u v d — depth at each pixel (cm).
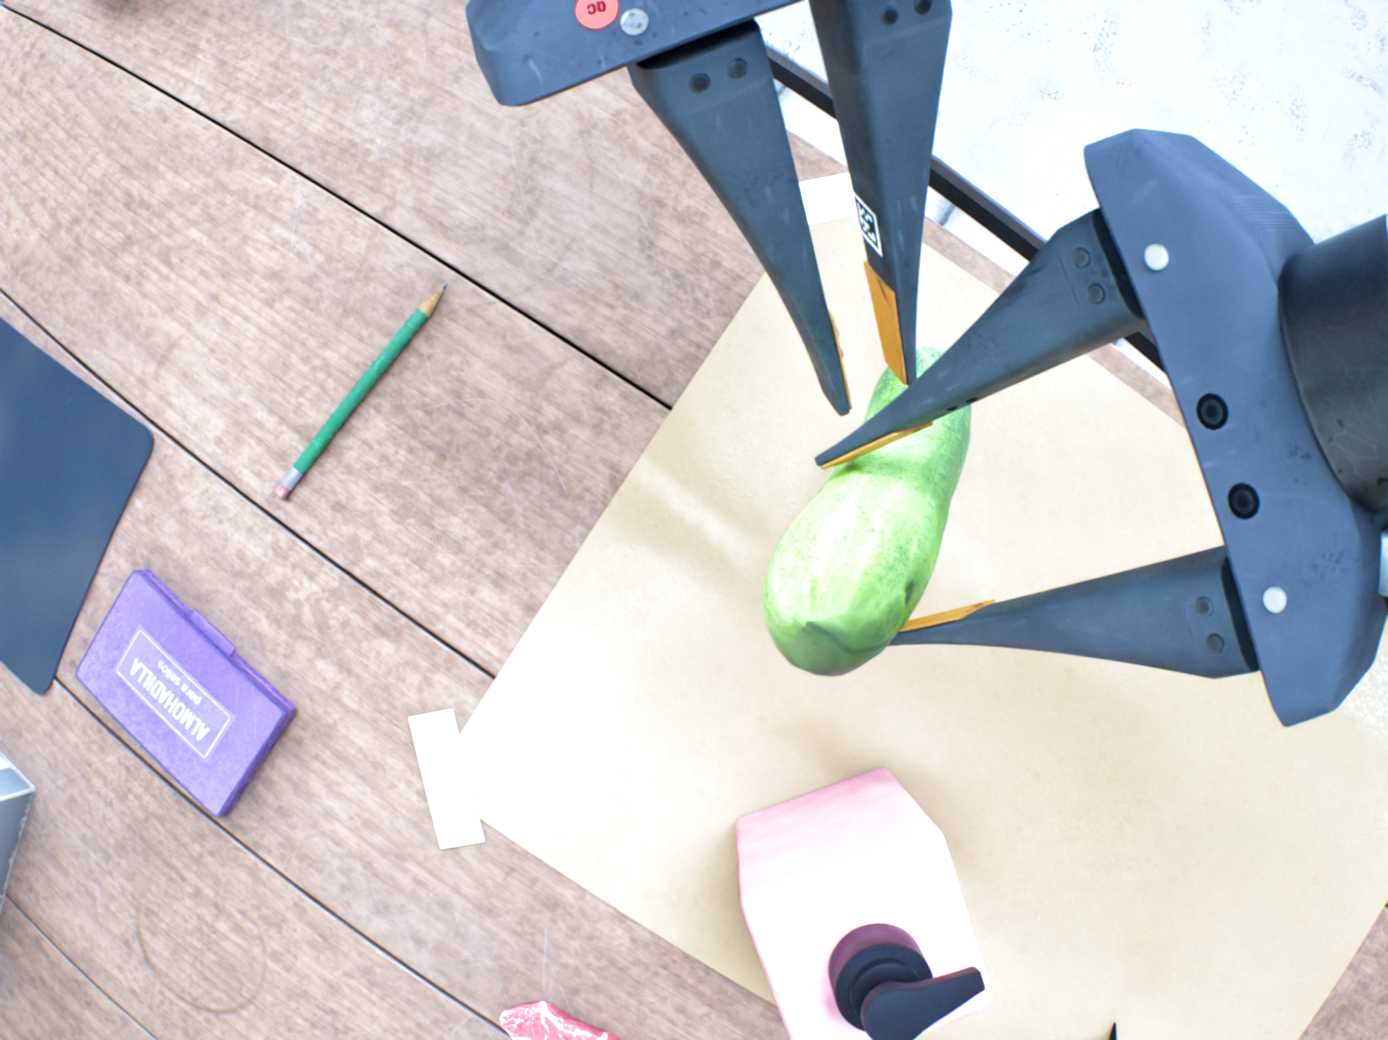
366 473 49.4
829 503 30.8
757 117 22.2
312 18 50.3
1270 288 18.4
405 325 48.9
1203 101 54.3
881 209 25.9
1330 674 19.2
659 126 49.9
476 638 49.0
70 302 49.8
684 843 48.5
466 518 49.2
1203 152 21.1
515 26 18.4
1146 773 48.5
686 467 49.1
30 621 48.9
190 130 50.1
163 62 50.4
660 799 48.6
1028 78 54.3
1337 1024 47.9
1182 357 20.4
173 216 49.9
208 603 49.2
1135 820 48.4
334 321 49.6
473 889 48.7
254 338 49.6
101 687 47.4
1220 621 21.8
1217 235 18.9
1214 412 20.0
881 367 49.3
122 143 50.2
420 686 49.0
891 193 25.3
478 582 49.1
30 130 50.3
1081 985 48.1
